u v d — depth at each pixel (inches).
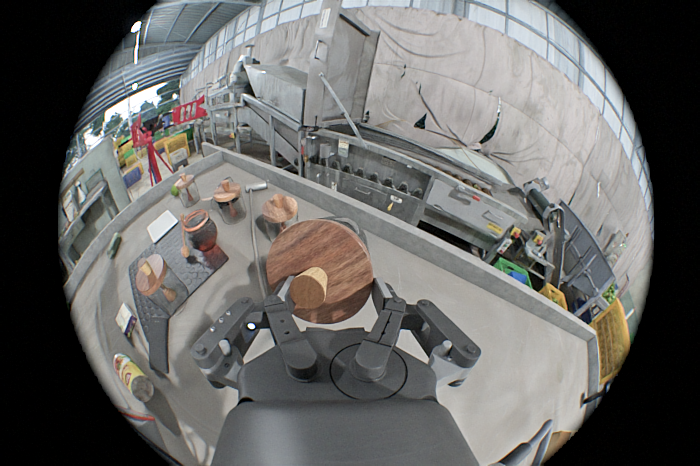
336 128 60.82
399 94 78.27
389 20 49.27
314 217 22.39
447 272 18.48
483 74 49.52
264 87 50.50
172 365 5.46
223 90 57.05
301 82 51.22
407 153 73.50
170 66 83.43
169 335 7.24
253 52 86.26
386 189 53.65
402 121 87.36
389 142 75.02
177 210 18.76
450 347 2.49
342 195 22.11
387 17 48.53
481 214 42.51
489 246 48.07
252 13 58.89
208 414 4.09
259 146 125.43
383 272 17.52
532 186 43.88
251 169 28.56
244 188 25.45
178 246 14.18
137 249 11.16
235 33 78.12
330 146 50.99
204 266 13.61
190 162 96.87
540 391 5.13
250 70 46.99
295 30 67.28
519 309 14.56
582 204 43.60
